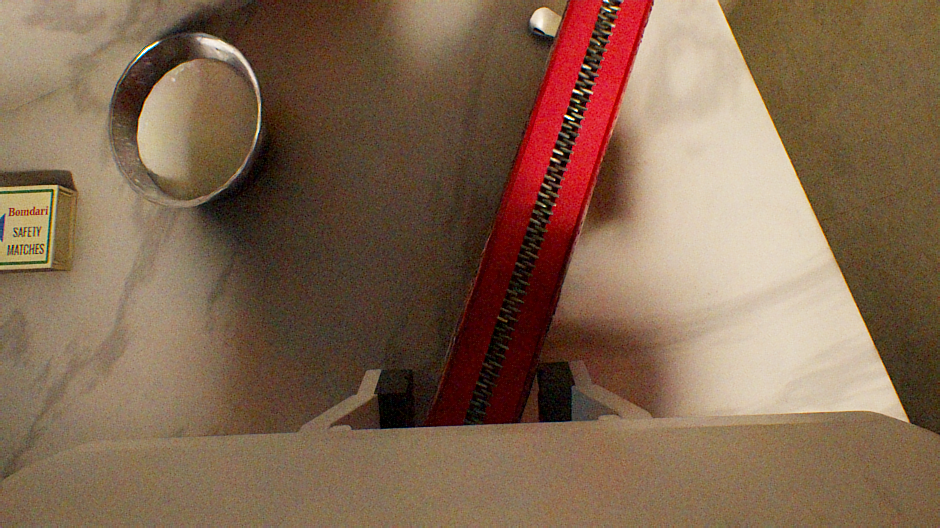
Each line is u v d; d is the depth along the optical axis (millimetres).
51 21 244
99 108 281
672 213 260
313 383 256
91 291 268
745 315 251
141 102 257
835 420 117
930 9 443
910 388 606
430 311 258
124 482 112
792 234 255
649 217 260
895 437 110
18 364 264
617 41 162
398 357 256
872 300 618
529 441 116
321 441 120
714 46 270
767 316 251
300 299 262
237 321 262
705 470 105
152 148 256
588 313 255
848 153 578
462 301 258
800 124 634
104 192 275
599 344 252
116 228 272
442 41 278
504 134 269
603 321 254
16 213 261
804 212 257
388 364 256
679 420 121
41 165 278
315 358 258
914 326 571
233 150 254
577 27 163
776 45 629
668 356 250
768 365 248
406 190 267
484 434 119
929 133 480
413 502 101
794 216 257
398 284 261
